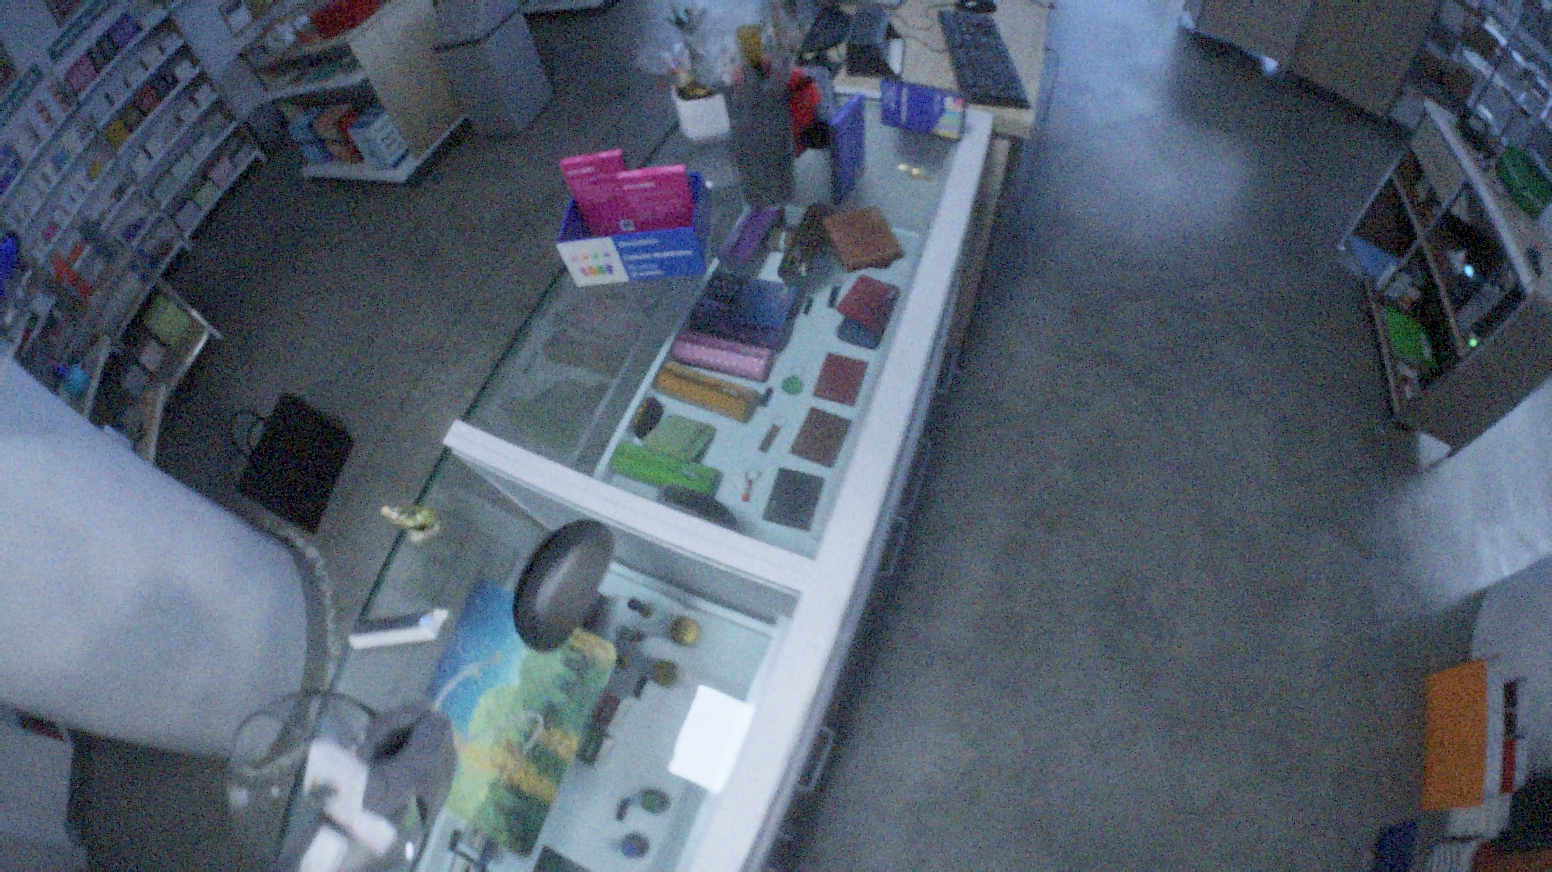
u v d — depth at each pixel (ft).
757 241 4.364
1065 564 5.043
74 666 1.855
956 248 2.819
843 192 2.990
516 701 1.931
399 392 6.582
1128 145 7.905
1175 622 4.641
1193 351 6.026
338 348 7.097
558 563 1.848
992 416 5.834
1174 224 7.028
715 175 7.944
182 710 2.953
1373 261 6.047
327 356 7.051
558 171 8.398
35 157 4.493
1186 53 9.609
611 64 10.052
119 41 5.318
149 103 6.964
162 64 7.230
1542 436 4.651
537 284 7.215
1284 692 4.107
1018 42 3.908
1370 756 3.517
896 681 4.696
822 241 4.330
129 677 2.410
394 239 8.132
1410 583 4.292
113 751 3.901
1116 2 10.821
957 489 5.494
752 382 4.172
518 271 7.376
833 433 3.862
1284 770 3.728
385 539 5.615
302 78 7.315
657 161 8.238
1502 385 3.514
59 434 2.178
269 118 10.791
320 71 7.218
